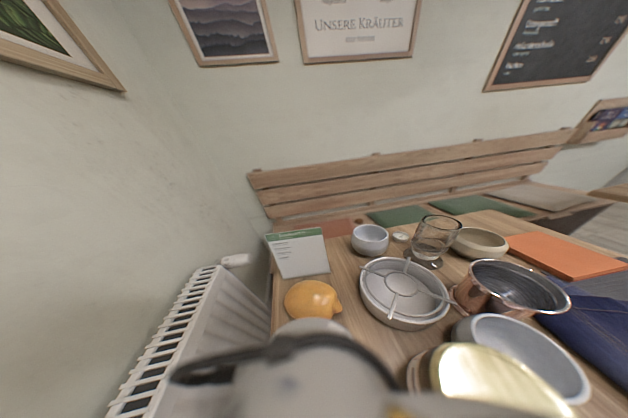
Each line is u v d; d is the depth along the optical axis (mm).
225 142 687
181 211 450
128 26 454
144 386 213
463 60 661
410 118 772
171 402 208
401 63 628
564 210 840
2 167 189
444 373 114
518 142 941
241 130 669
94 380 210
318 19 510
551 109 890
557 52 705
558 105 882
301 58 564
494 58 678
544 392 102
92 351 216
